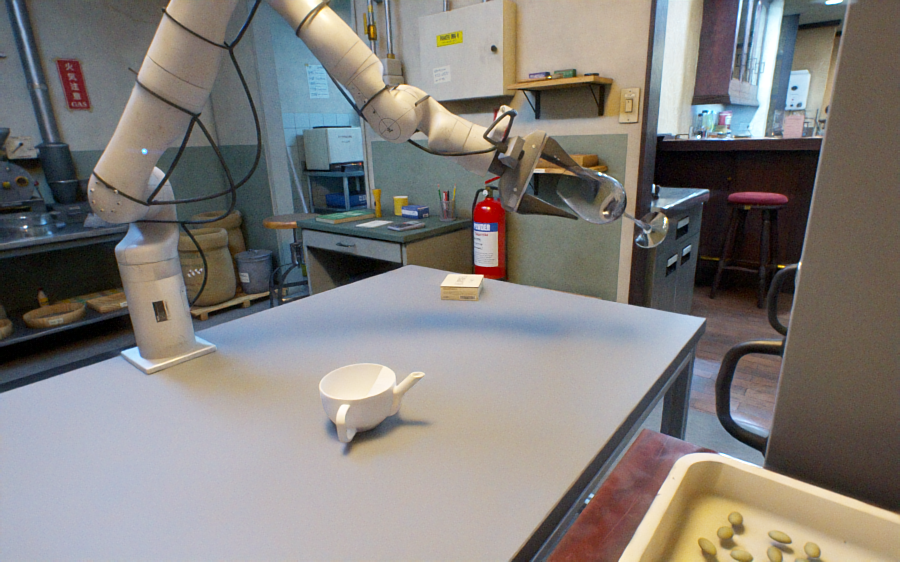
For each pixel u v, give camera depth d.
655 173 3.719
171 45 0.682
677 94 3.878
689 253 2.559
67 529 0.496
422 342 0.918
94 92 3.168
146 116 0.718
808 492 0.284
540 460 0.576
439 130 0.784
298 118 4.320
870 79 0.274
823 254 0.307
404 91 0.792
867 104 0.277
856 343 0.307
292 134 4.300
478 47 2.054
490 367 0.810
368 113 0.779
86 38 3.093
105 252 3.357
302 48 4.246
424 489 0.535
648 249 2.124
